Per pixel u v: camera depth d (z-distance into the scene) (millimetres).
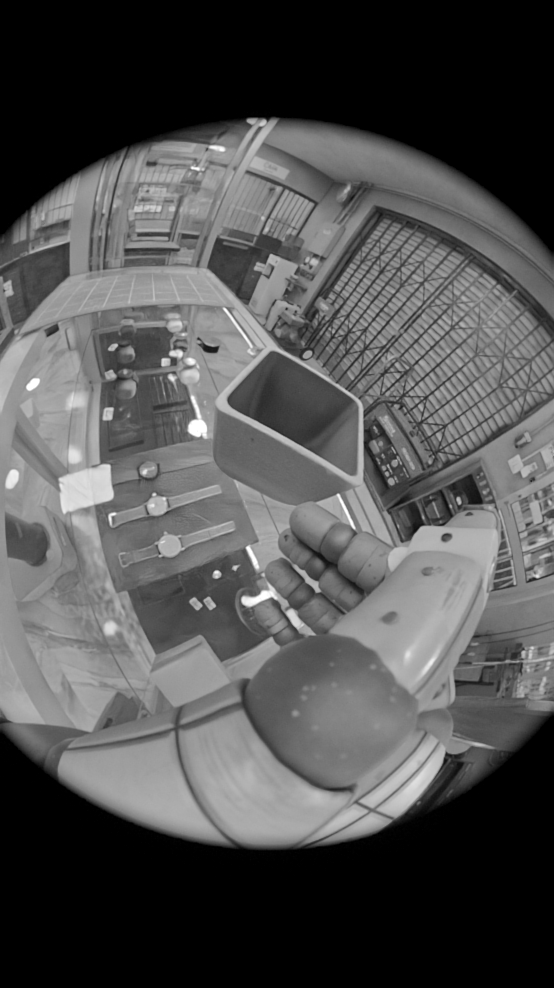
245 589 516
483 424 1115
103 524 285
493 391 877
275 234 1809
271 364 144
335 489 112
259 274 2036
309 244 1534
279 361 140
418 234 667
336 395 149
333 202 873
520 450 766
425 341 1303
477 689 634
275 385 158
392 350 1639
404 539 1578
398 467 1260
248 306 2525
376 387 1965
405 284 1156
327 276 1674
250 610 468
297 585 81
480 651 853
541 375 482
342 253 1348
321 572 72
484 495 918
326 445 166
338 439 150
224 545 363
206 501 384
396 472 1282
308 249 1519
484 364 917
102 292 217
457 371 1090
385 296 1392
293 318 1726
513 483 860
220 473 419
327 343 2133
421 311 1109
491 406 1001
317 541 64
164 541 315
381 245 1051
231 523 383
